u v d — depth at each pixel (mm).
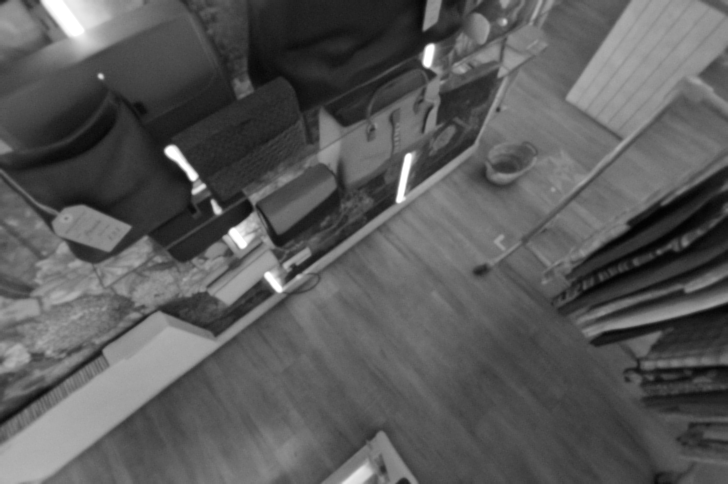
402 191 1839
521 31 1281
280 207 761
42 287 738
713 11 1593
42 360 903
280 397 1589
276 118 488
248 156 495
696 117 2453
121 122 387
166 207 475
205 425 1531
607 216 2053
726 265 847
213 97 561
